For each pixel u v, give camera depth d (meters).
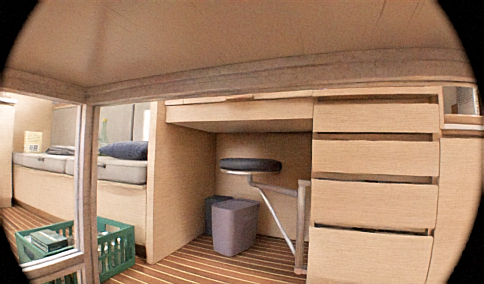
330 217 0.758
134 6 0.244
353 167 0.738
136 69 0.454
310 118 0.801
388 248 0.683
